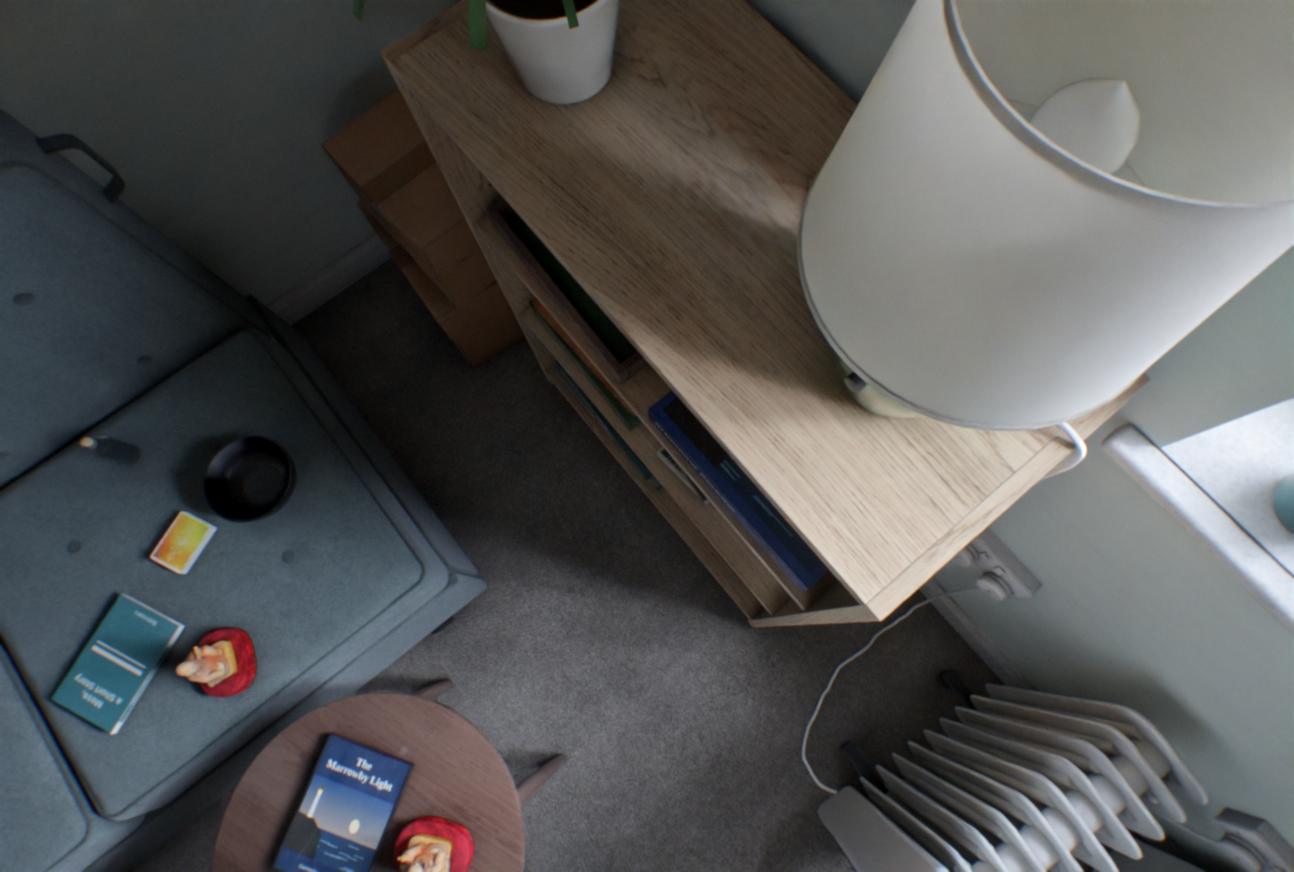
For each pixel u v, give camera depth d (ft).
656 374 3.287
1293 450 2.401
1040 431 2.122
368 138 4.350
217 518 4.108
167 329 4.143
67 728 3.821
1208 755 3.510
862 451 2.112
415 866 3.072
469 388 5.789
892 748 5.045
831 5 2.318
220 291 4.333
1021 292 1.063
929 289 1.172
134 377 4.272
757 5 2.613
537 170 2.377
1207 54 1.279
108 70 3.649
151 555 4.008
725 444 2.123
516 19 2.041
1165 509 2.408
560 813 4.957
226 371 4.351
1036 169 0.897
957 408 1.397
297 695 4.081
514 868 3.410
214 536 4.081
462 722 3.584
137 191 4.243
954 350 1.246
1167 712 3.564
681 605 5.320
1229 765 3.408
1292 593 2.278
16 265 3.286
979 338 1.190
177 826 4.625
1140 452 2.404
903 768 4.606
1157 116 1.444
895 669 5.185
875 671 5.182
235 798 3.503
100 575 4.031
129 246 3.600
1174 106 1.398
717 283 2.261
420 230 4.178
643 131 2.413
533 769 5.033
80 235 3.377
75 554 4.075
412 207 4.220
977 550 3.901
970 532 2.046
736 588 5.066
